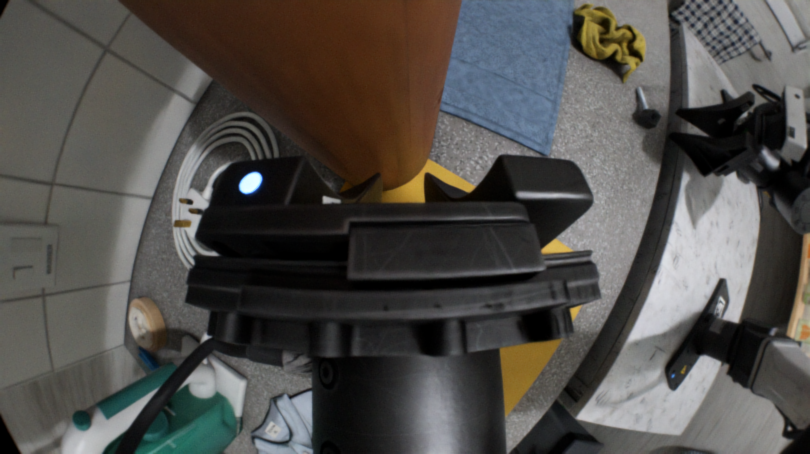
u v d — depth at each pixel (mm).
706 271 209
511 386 224
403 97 83
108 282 175
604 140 244
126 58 110
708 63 234
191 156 228
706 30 385
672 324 204
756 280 369
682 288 207
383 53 55
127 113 143
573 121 244
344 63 53
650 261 227
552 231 52
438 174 234
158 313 216
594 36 226
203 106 237
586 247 236
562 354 229
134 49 113
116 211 171
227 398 204
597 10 227
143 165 194
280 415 216
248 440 213
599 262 236
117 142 144
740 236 214
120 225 183
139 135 171
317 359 51
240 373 220
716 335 162
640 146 245
